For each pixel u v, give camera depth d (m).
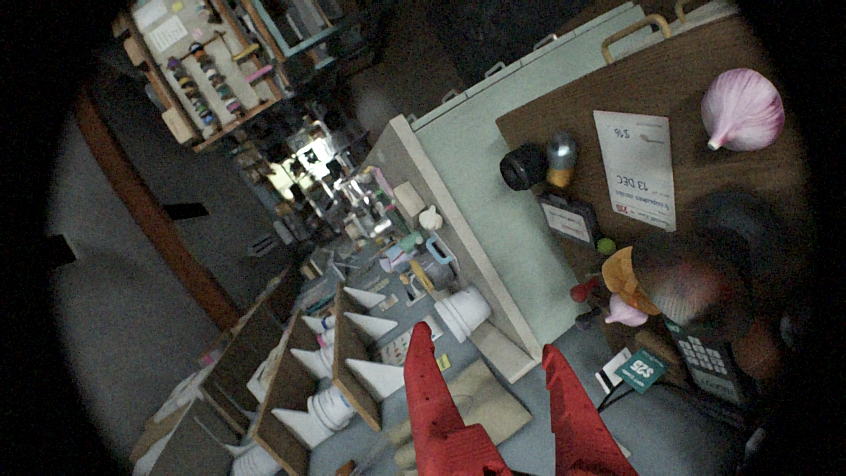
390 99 3.719
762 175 0.239
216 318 2.525
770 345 0.263
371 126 5.543
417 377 0.128
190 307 2.335
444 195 0.739
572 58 0.785
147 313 1.861
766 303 0.296
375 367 1.077
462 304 0.935
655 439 0.534
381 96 3.956
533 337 0.846
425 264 1.098
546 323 0.860
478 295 0.945
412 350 0.139
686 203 0.329
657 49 0.260
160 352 1.773
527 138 0.519
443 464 0.089
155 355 1.721
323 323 1.635
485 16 1.545
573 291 0.546
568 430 0.119
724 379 0.358
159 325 1.903
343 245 5.095
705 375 0.388
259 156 5.824
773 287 0.279
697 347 0.374
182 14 2.333
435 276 1.095
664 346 0.484
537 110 0.456
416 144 0.709
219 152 5.764
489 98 0.745
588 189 0.463
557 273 0.849
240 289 3.331
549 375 0.147
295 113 5.881
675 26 0.483
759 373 0.272
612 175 0.402
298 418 1.033
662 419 0.557
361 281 2.613
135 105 3.335
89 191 1.899
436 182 0.730
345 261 3.789
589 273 0.570
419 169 0.717
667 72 0.265
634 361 0.507
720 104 0.205
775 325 0.270
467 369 0.926
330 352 1.284
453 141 0.737
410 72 2.770
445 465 0.089
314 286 3.512
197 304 2.445
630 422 0.590
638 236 0.427
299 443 1.037
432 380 0.127
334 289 2.884
